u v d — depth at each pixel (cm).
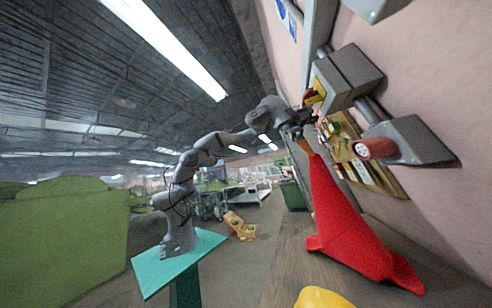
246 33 100.0
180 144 916.5
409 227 27.9
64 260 99.5
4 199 104.7
